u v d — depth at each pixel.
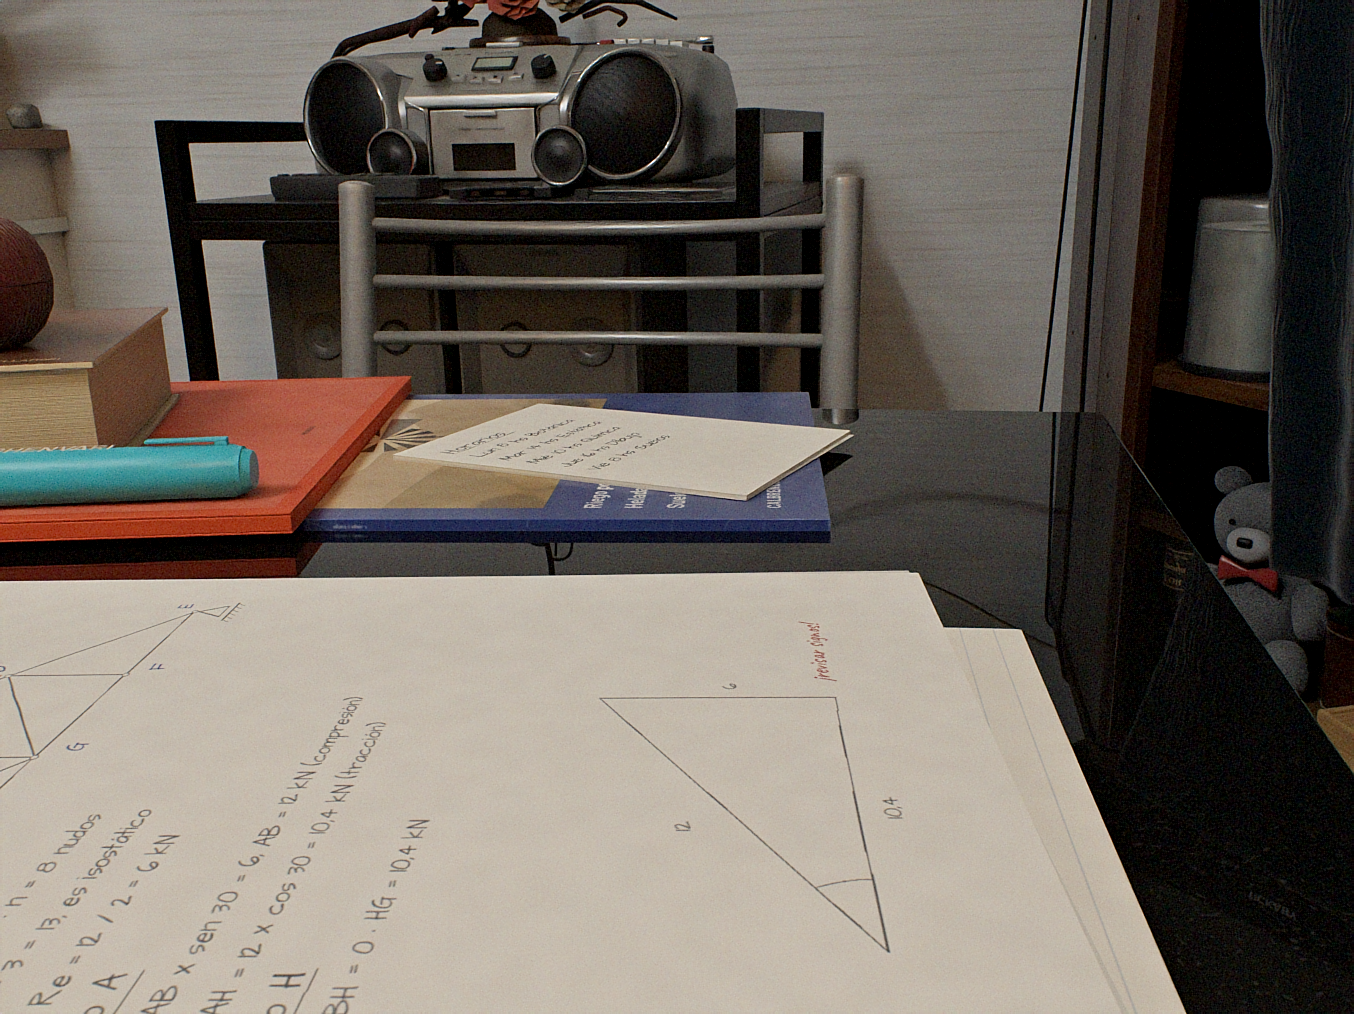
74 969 0.190
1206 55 1.485
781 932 0.194
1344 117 0.936
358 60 1.367
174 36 1.705
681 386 1.513
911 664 0.289
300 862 0.216
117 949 0.194
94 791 0.241
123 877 0.213
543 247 1.318
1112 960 0.188
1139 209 1.137
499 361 1.383
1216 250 1.094
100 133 1.761
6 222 0.452
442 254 1.370
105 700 0.280
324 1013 0.179
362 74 1.367
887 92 1.571
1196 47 1.484
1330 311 0.966
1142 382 1.161
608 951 0.190
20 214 1.726
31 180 1.746
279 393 0.593
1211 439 1.604
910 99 1.569
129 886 0.210
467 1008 0.179
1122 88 1.253
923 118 1.572
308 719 0.268
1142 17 1.160
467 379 1.385
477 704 0.274
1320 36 0.940
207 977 0.187
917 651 0.296
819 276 0.940
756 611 0.323
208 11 1.688
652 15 1.593
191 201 1.283
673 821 0.225
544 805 0.232
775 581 0.344
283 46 1.684
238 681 0.288
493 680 0.285
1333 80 0.939
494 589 0.343
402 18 1.647
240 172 1.743
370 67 1.363
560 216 1.184
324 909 0.202
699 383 1.715
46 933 0.199
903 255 1.622
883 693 0.275
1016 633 0.309
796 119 1.313
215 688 0.285
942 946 0.190
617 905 0.201
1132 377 1.166
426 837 0.222
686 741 0.255
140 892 0.208
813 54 1.573
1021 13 1.521
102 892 0.209
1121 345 1.203
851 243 0.920
